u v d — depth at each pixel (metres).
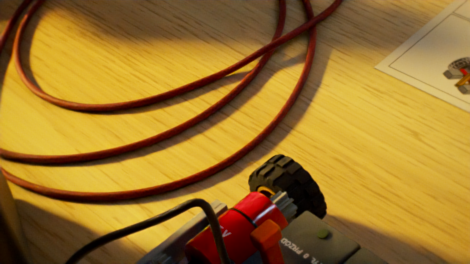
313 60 0.544
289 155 0.503
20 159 0.534
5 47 0.601
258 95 0.535
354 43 0.547
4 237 0.444
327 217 0.473
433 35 0.539
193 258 0.426
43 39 0.600
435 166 0.481
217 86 0.545
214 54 0.563
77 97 0.560
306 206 0.451
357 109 0.515
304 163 0.497
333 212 0.474
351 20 0.560
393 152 0.491
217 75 0.546
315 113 0.518
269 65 0.548
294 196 0.449
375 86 0.523
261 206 0.426
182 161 0.514
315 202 0.453
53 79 0.574
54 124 0.550
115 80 0.564
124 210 0.499
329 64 0.540
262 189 0.460
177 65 0.562
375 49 0.541
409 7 0.558
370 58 0.537
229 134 0.520
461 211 0.461
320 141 0.505
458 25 0.540
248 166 0.503
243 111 0.529
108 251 0.484
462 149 0.484
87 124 0.545
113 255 0.482
